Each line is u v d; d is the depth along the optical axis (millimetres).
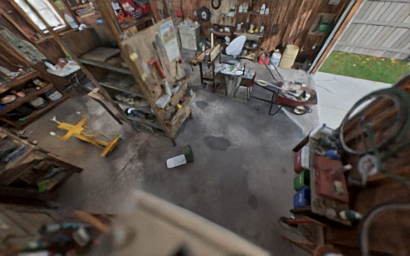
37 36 3026
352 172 1720
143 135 2807
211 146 2629
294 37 4032
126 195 2118
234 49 3891
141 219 603
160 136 2669
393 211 1195
